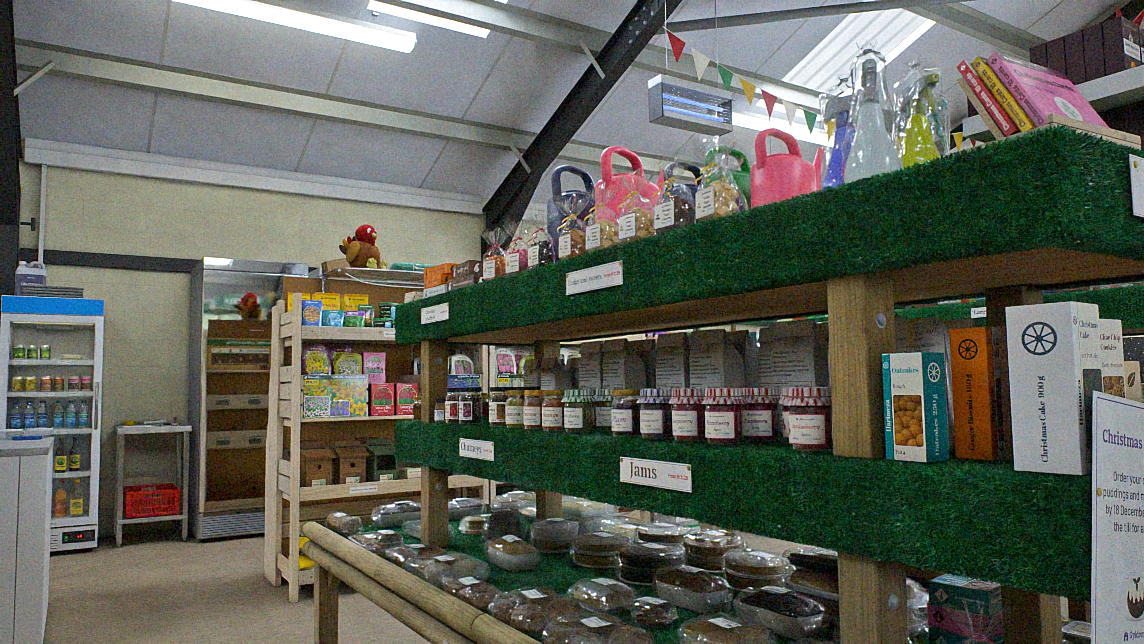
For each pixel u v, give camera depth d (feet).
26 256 19.885
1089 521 2.889
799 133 26.229
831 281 3.950
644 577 6.677
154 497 19.456
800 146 28.384
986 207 3.224
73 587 15.121
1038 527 3.001
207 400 19.601
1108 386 3.210
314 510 15.618
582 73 22.339
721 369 6.199
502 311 6.860
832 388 3.926
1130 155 3.235
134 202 21.369
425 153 24.168
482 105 22.690
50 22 17.133
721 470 4.501
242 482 19.897
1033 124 3.231
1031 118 3.241
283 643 11.623
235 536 20.256
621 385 7.263
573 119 22.136
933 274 4.087
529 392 6.533
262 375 20.343
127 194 21.292
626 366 7.279
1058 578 2.935
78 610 13.511
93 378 18.674
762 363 6.212
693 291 4.751
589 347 7.797
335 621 9.178
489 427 7.321
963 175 3.314
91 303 18.755
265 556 15.786
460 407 7.645
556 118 23.204
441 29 19.724
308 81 20.382
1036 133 3.089
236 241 22.704
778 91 24.713
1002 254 3.468
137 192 21.426
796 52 23.482
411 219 25.636
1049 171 3.013
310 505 15.586
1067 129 3.014
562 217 7.372
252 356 20.245
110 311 20.879
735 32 22.114
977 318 9.692
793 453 4.131
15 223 19.282
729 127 18.755
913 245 3.503
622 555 6.857
